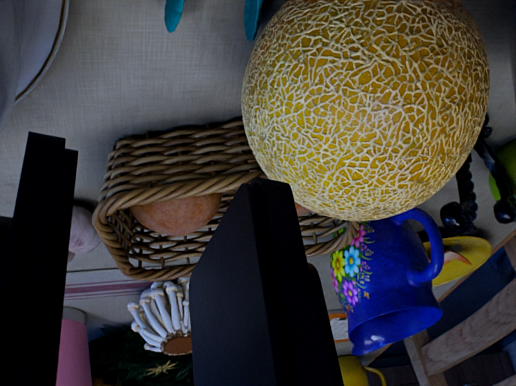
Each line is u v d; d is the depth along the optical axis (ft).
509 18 1.358
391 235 1.909
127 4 1.157
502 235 2.478
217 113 1.492
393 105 0.934
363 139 0.959
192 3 1.181
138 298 2.417
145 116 1.457
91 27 1.191
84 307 2.410
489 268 10.180
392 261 1.860
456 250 2.494
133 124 1.476
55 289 0.226
